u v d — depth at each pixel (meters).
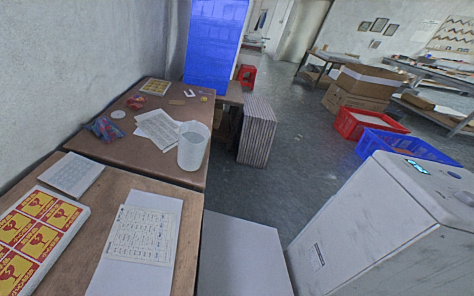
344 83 2.970
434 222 0.365
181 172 0.771
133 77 1.487
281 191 1.583
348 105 2.877
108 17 1.008
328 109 3.174
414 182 0.414
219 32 1.490
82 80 0.904
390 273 0.455
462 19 4.760
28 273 0.428
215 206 1.395
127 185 0.689
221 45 1.533
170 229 0.562
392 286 0.476
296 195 1.565
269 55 6.822
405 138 2.047
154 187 0.695
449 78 2.901
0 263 0.438
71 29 0.776
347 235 0.549
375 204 0.486
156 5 1.666
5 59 0.554
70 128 0.888
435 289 0.442
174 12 2.076
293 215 1.402
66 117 0.848
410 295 0.475
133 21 1.298
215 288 0.637
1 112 0.572
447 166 0.478
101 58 1.019
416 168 0.456
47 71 0.703
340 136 2.476
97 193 0.648
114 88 1.224
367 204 0.507
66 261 0.476
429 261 0.405
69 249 0.499
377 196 0.485
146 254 0.500
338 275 0.552
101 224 0.562
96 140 0.883
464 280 0.407
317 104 3.355
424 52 5.267
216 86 1.726
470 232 0.351
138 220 0.575
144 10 1.440
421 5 4.832
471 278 0.399
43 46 0.666
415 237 0.391
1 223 0.511
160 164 0.797
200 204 0.655
